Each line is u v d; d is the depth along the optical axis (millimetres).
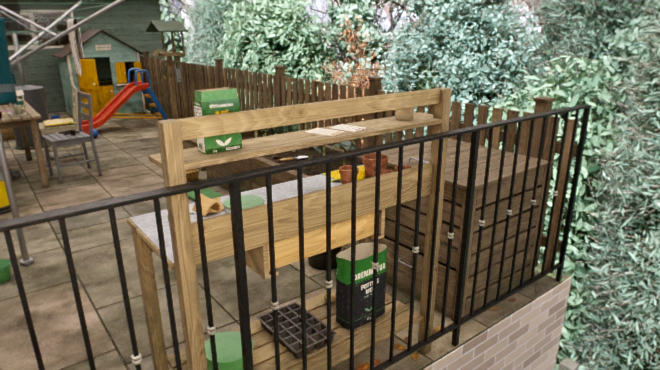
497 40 6258
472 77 6195
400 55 6557
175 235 1385
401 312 2353
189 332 1495
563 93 4968
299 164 1520
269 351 2059
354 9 9888
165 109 8176
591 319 5137
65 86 8541
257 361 1997
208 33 11934
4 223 1067
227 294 2910
